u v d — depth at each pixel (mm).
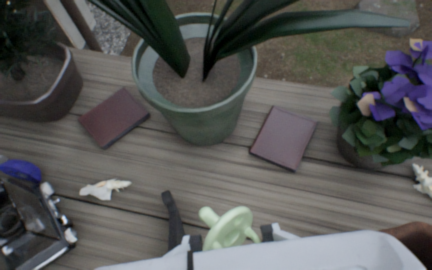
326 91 591
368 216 490
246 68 455
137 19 382
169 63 433
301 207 502
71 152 572
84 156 567
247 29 359
